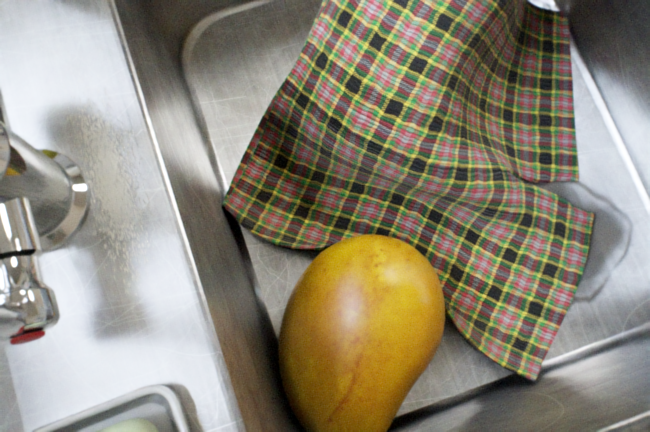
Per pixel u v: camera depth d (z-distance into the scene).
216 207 0.466
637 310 0.500
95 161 0.333
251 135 0.530
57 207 0.305
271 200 0.512
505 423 0.379
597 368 0.437
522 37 0.528
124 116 0.339
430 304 0.422
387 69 0.441
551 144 0.525
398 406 0.430
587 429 0.315
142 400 0.302
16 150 0.261
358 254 0.426
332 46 0.459
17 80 0.343
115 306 0.317
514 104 0.530
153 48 0.436
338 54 0.454
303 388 0.424
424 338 0.418
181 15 0.526
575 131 0.529
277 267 0.505
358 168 0.484
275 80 0.541
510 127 0.524
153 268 0.321
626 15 0.479
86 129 0.336
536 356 0.477
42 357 0.311
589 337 0.495
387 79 0.441
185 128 0.452
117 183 0.329
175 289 0.319
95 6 0.353
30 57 0.346
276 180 0.517
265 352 0.454
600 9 0.505
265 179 0.517
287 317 0.440
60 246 0.322
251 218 0.497
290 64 0.544
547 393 0.416
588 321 0.498
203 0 0.532
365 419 0.417
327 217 0.511
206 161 0.498
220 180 0.519
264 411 0.372
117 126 0.338
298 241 0.493
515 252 0.503
